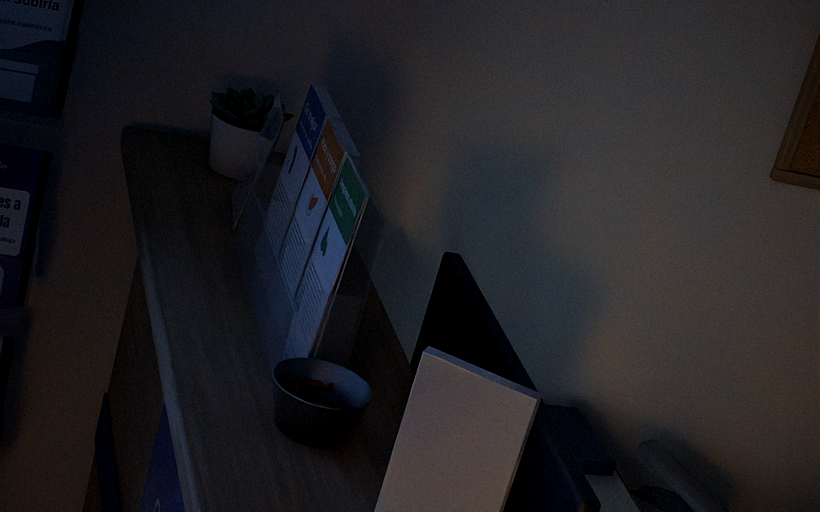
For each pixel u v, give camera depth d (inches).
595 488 94.82
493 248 99.31
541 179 98.07
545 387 104.13
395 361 71.95
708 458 109.09
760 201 101.76
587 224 99.94
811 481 111.77
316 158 71.86
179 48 90.26
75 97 90.18
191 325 69.91
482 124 95.83
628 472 108.19
